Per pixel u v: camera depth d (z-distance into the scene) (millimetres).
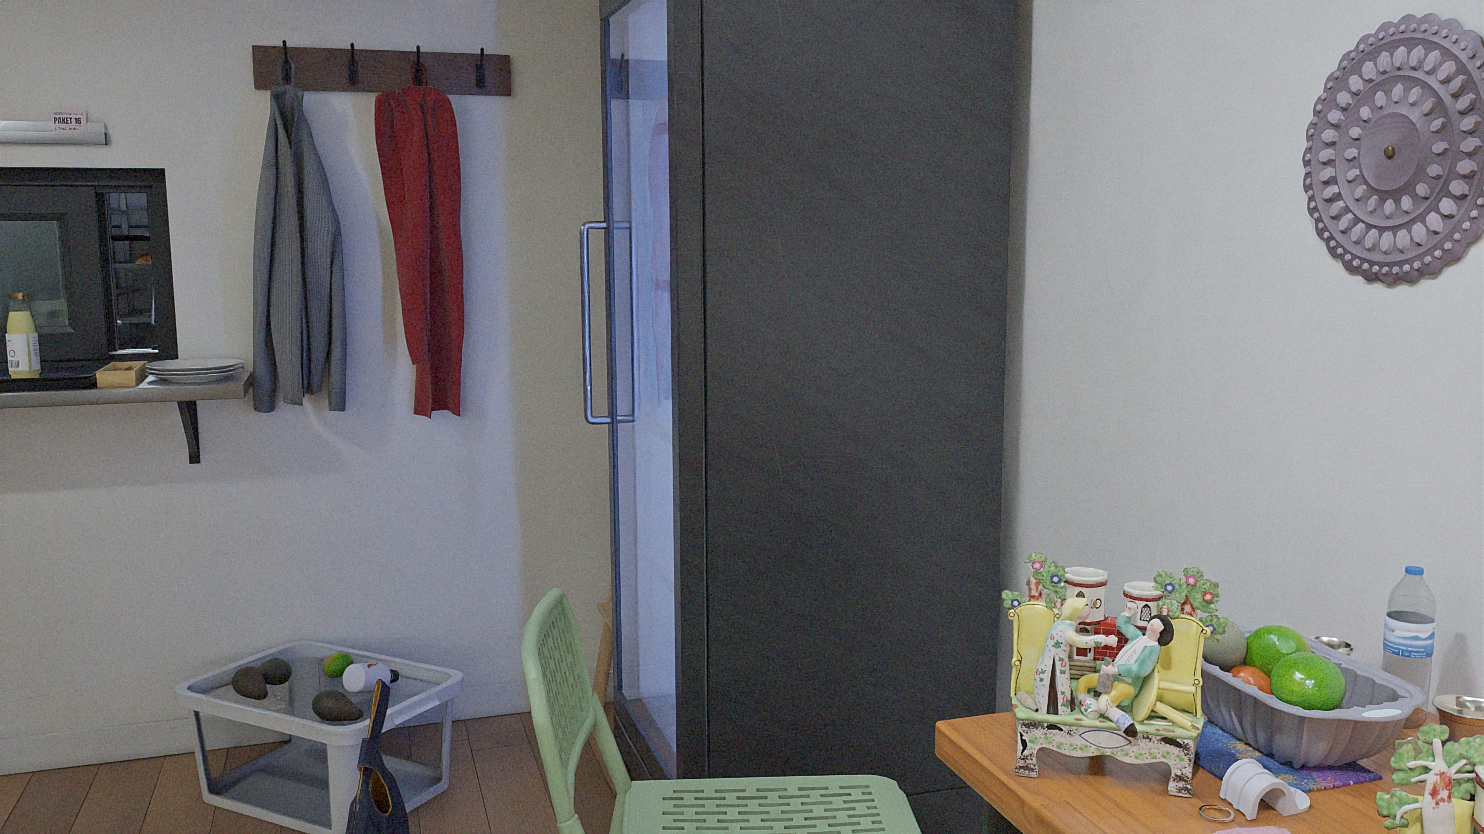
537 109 3168
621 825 1960
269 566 3125
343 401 3005
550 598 1815
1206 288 1762
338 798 2639
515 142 3163
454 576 3271
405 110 2984
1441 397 1390
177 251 2960
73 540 2980
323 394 3107
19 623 2969
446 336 3136
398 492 3197
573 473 3330
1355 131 1470
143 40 2876
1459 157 1341
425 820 2762
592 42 3186
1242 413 1703
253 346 2960
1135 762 1220
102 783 2951
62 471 2951
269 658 3055
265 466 3089
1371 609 1502
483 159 3145
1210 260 1751
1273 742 1263
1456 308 1365
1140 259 1905
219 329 3013
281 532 3123
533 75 3153
